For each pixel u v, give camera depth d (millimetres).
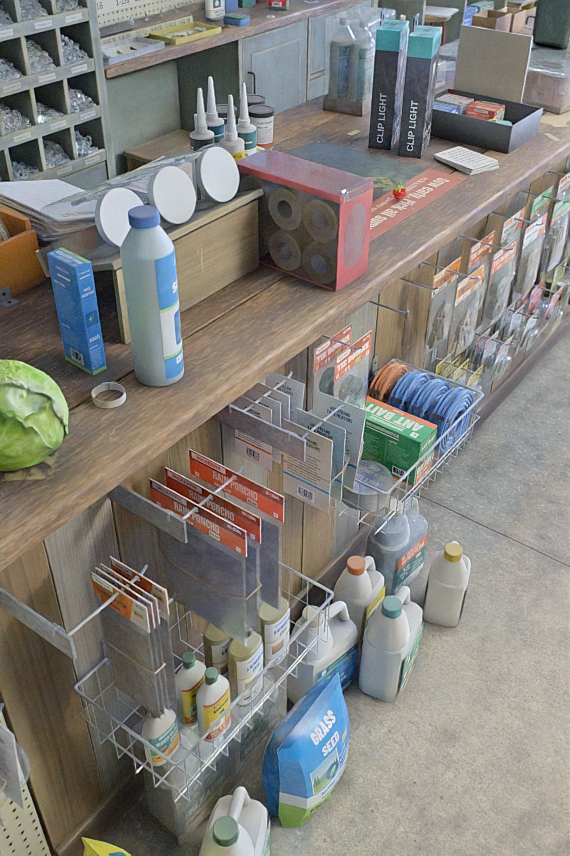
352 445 1501
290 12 3718
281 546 1968
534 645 2152
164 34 3362
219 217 1576
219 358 1460
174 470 1487
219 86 3662
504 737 1945
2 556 1107
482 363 2390
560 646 2151
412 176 2130
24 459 1164
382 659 1929
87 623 1447
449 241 1916
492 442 2806
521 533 2470
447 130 2339
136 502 1306
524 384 3077
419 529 2228
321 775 1695
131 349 1479
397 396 1923
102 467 1228
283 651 1656
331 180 1592
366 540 2242
